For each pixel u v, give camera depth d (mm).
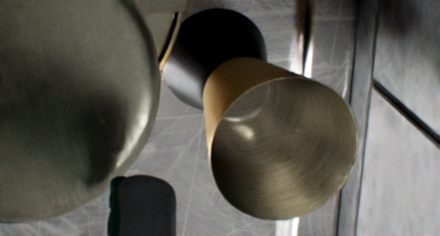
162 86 399
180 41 388
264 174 351
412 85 358
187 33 387
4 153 244
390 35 374
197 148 411
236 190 337
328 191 335
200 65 374
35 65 239
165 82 399
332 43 399
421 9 350
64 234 410
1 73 238
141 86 246
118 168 252
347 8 395
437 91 341
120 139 249
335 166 338
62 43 239
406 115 365
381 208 386
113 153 250
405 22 362
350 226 416
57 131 245
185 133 408
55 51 239
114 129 248
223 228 424
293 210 335
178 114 404
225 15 390
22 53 238
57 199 251
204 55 375
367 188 398
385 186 382
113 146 250
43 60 239
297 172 348
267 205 337
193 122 407
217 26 384
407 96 362
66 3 236
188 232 422
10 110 241
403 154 367
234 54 370
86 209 409
